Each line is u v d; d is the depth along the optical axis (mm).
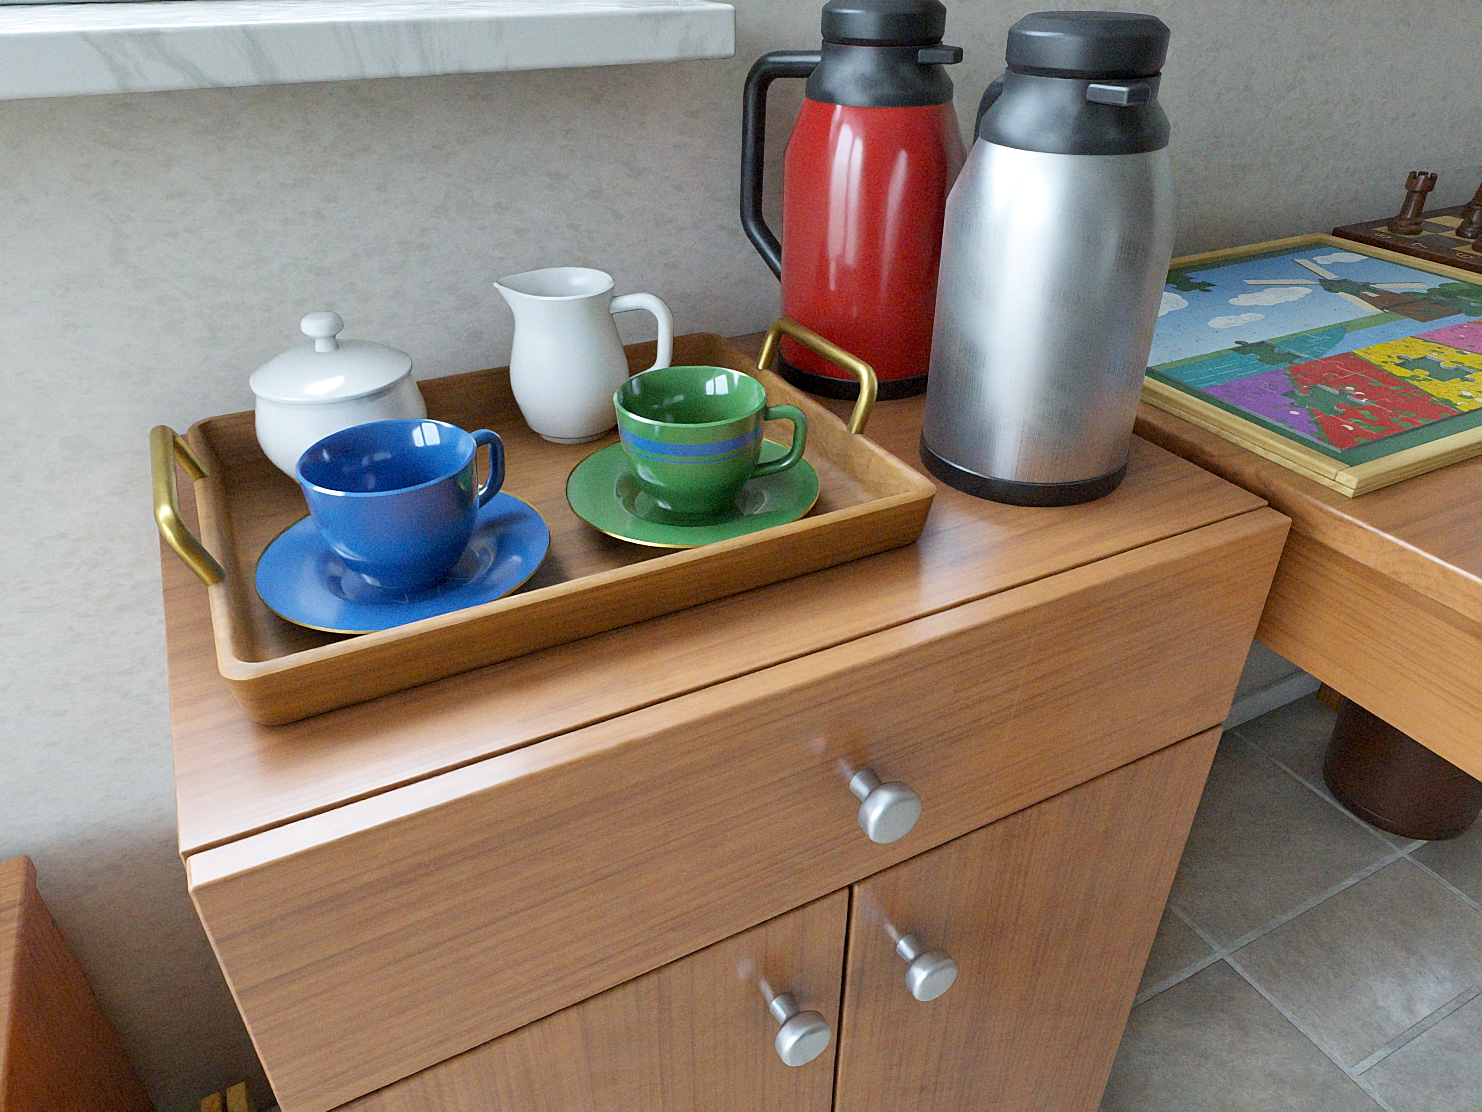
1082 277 503
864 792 483
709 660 452
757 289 805
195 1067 916
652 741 415
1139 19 475
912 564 520
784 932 524
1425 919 1228
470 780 391
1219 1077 1059
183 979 864
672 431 485
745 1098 586
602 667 448
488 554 492
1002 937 639
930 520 559
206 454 556
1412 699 600
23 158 555
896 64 608
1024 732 540
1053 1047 761
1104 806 620
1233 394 686
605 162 702
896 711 480
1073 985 724
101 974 824
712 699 432
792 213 665
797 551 494
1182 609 555
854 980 580
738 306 804
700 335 712
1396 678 606
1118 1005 781
